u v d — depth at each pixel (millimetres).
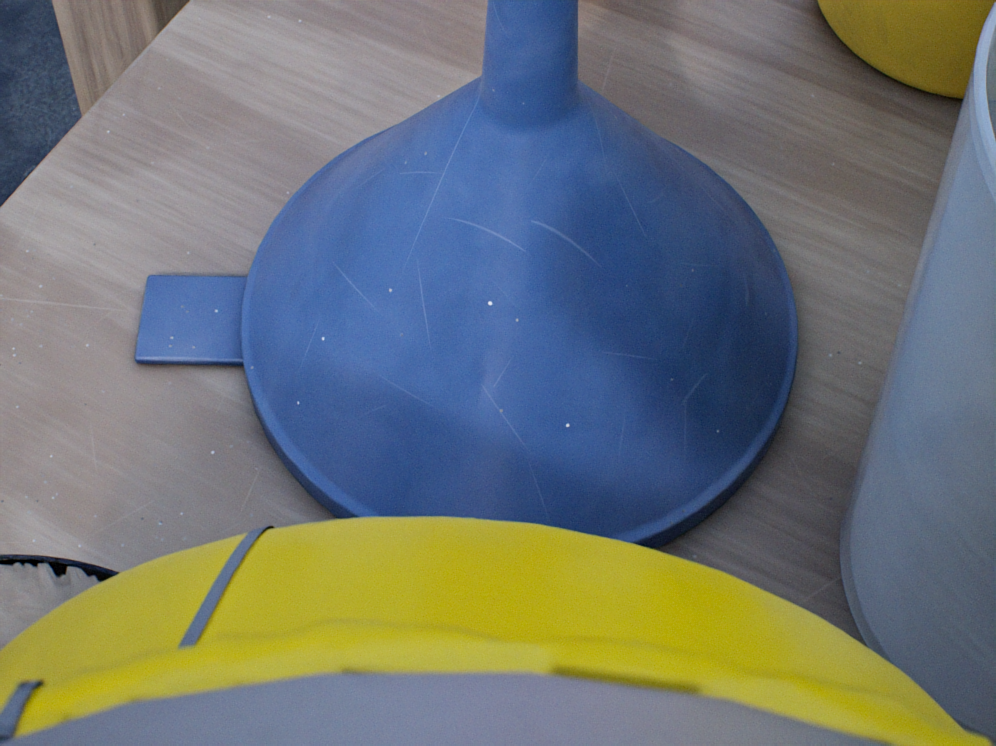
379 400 318
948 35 376
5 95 1363
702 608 95
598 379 311
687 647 89
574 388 310
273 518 333
